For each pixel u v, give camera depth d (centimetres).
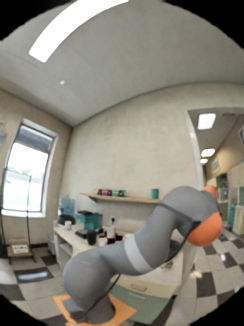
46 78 93.3
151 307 18.8
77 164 180.8
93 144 168.3
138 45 57.9
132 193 108.6
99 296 13.5
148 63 82.1
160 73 93.7
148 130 116.5
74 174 178.8
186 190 24.3
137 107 135.7
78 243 71.8
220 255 75.9
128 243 22.5
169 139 99.4
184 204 21.6
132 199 86.2
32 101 131.4
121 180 120.5
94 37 46.7
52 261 100.9
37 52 40.3
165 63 75.8
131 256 18.7
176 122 98.1
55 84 110.2
